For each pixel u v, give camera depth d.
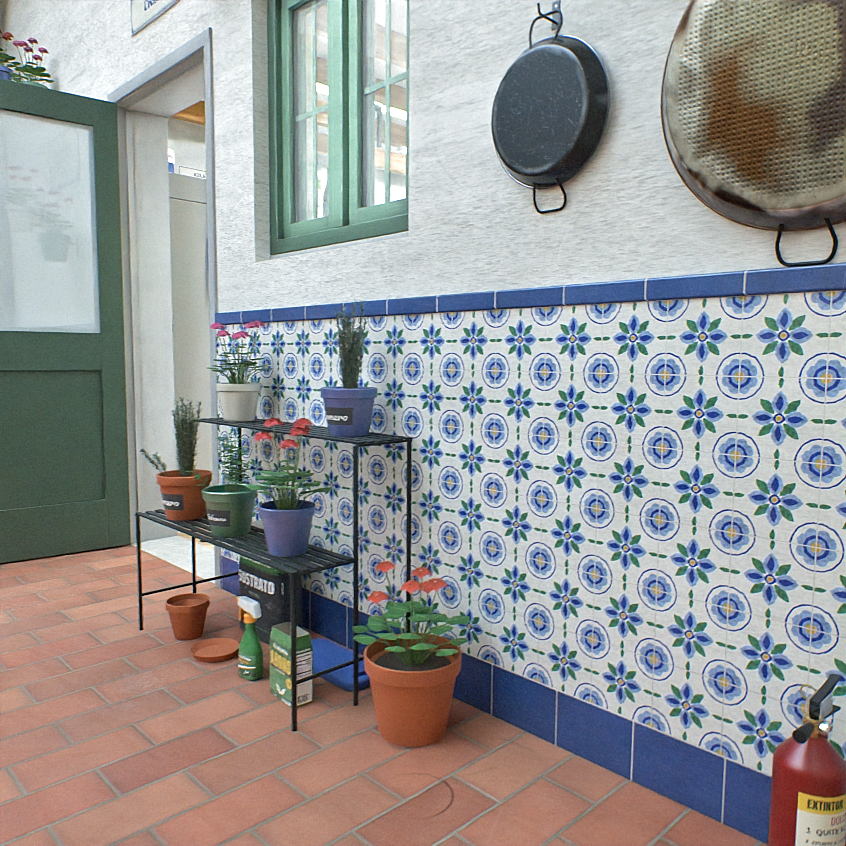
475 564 1.873
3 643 2.305
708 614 1.430
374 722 1.823
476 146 1.797
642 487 1.516
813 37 1.174
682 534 1.459
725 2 1.265
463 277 1.855
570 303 1.607
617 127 1.518
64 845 1.356
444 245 1.896
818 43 1.170
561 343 1.640
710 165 1.317
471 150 1.810
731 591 1.394
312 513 1.890
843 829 1.140
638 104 1.481
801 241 1.275
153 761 1.639
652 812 1.468
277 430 2.132
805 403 1.278
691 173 1.345
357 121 2.243
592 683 1.637
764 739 1.366
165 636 2.372
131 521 3.540
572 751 1.686
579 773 1.605
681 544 1.462
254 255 2.563
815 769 1.131
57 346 3.233
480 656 1.881
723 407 1.383
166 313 3.584
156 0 2.962
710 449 1.406
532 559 1.738
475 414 1.841
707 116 1.311
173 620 2.328
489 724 1.817
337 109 2.274
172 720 1.825
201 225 3.857
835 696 1.272
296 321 2.385
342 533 2.276
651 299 1.469
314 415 2.345
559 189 1.630
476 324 1.820
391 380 2.064
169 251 3.571
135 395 3.495
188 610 2.308
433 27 1.877
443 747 1.708
